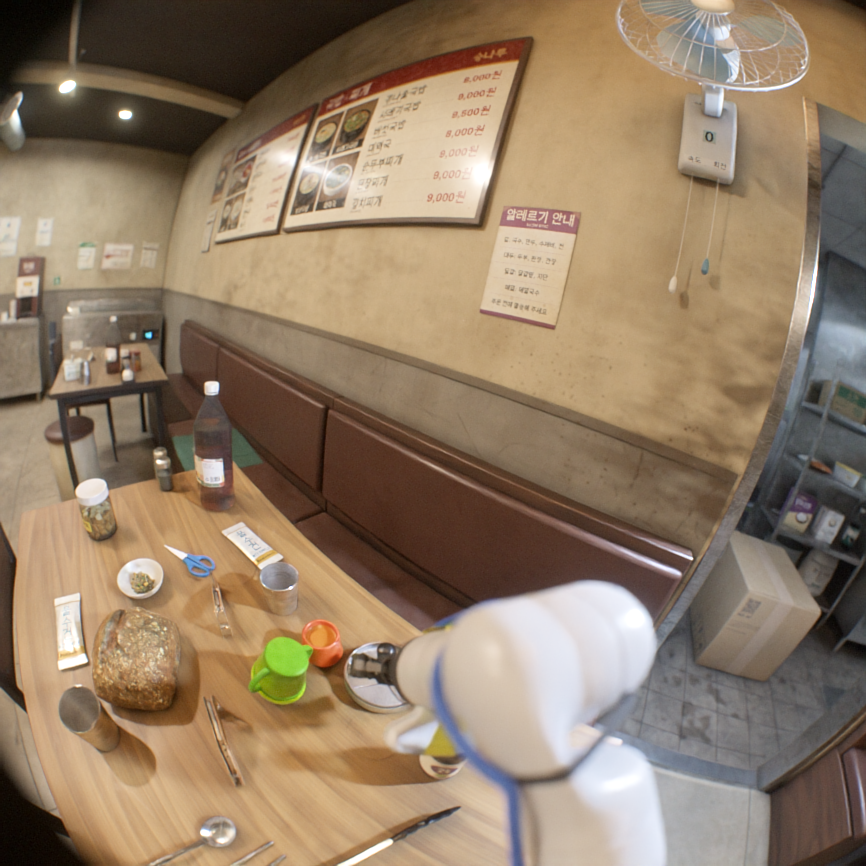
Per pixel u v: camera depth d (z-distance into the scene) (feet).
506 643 0.375
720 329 1.979
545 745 0.291
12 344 3.532
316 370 4.078
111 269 6.958
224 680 1.076
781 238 1.602
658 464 2.332
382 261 3.319
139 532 1.605
